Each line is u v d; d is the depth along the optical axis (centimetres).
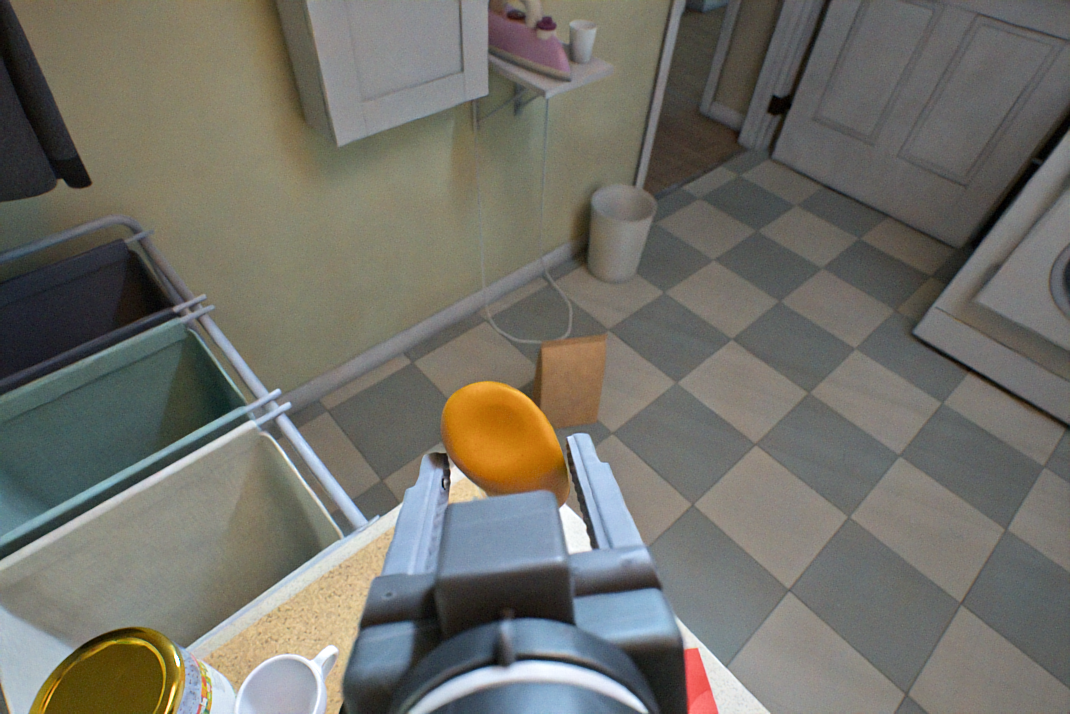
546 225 207.8
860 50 235.9
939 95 223.8
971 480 171.3
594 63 137.3
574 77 131.7
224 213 126.1
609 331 204.8
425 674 12.4
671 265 230.3
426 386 185.2
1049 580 152.3
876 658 137.8
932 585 150.0
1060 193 157.5
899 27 222.5
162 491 77.5
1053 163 155.7
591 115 188.7
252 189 127.1
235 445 81.8
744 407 185.3
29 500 94.9
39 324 106.2
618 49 178.9
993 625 144.0
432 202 164.7
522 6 146.1
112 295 112.1
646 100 203.8
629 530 19.5
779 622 142.2
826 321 213.2
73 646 81.0
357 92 115.5
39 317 105.5
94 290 109.3
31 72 61.6
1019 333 181.2
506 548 13.9
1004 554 156.5
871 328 211.8
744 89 293.6
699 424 180.2
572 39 133.6
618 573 15.9
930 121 229.6
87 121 100.3
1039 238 162.0
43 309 105.2
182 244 124.0
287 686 47.7
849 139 255.2
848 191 266.3
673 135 299.3
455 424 26.0
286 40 113.2
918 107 230.1
